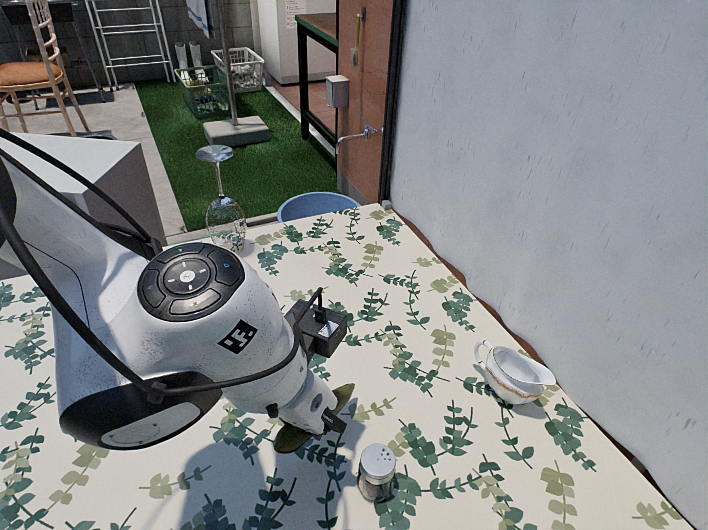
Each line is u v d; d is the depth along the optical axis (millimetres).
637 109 546
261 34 4456
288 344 408
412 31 924
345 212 1156
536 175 716
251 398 403
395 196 1153
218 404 714
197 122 3634
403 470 642
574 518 599
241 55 4430
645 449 650
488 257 865
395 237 1079
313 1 4017
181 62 4273
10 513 582
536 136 699
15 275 1536
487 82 772
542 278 758
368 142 2356
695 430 570
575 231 678
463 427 697
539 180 711
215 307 308
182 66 4288
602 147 604
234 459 646
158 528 574
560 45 623
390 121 1051
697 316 536
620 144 578
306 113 3249
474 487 627
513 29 693
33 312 854
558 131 655
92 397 317
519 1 670
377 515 594
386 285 945
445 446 672
